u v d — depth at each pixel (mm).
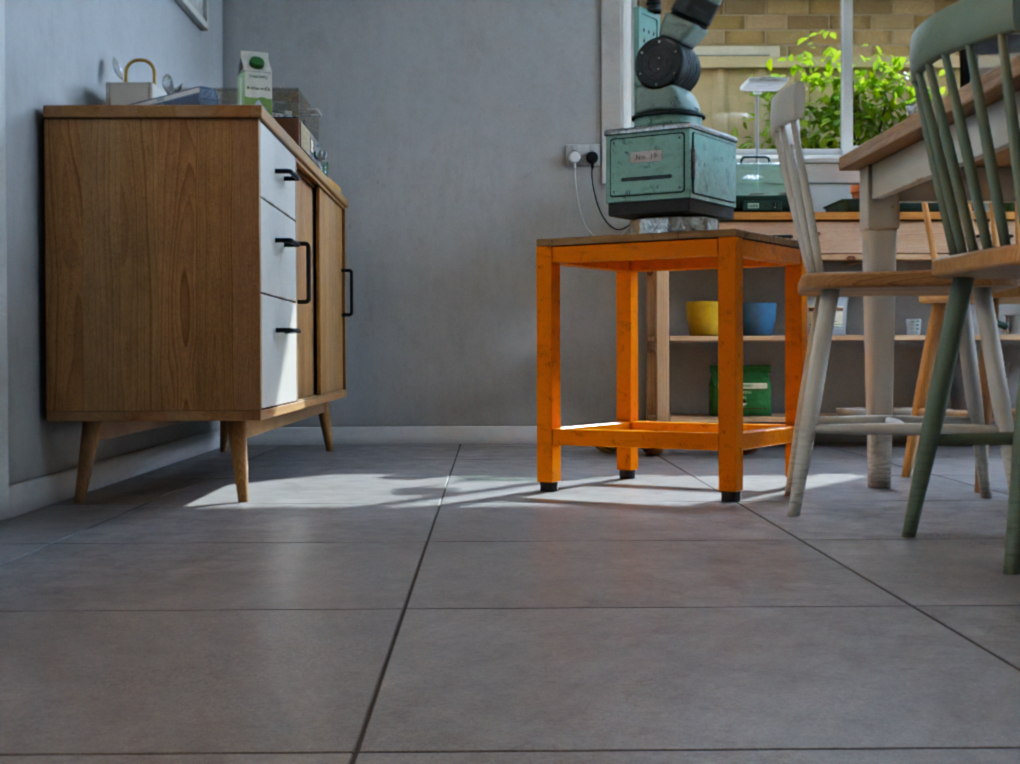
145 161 2805
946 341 2241
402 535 2336
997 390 2546
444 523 2502
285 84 4769
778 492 3047
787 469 3178
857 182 4786
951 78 2052
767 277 4799
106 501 2907
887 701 1205
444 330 4787
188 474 3571
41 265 2830
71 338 2808
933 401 2253
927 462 2265
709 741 1082
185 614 1625
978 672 1313
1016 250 1942
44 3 2855
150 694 1239
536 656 1390
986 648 1421
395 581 1858
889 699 1212
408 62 4773
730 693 1235
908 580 1851
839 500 2874
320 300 3903
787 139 2685
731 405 2840
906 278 2549
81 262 2806
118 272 2807
